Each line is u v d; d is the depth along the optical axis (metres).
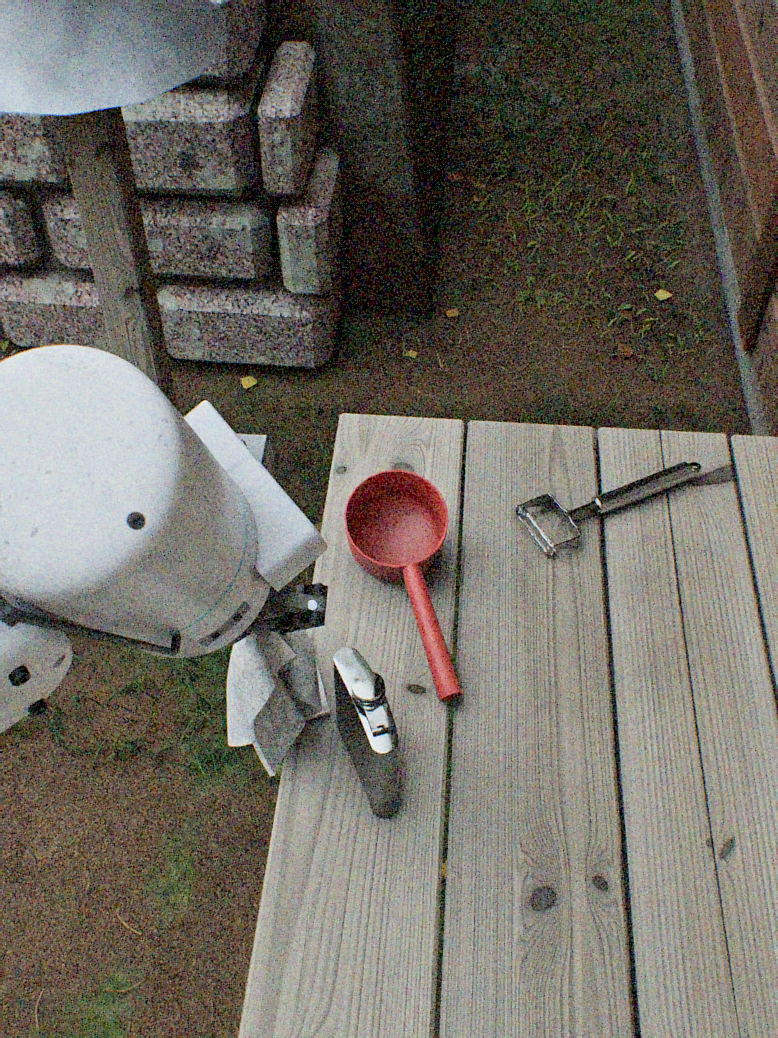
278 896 0.789
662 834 0.820
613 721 0.911
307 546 0.550
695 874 0.800
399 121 2.272
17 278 2.363
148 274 1.707
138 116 2.020
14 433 0.416
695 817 0.829
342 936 0.770
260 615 0.635
